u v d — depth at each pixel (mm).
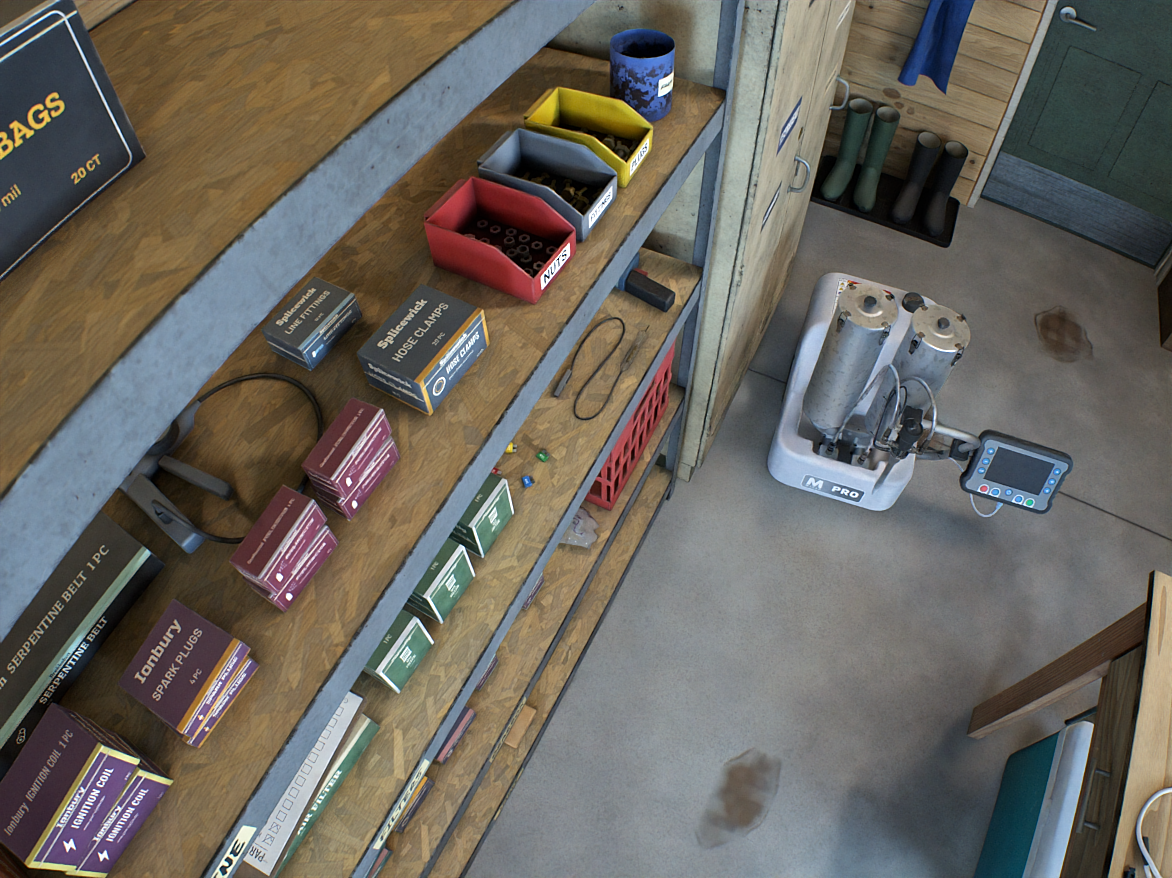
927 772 1817
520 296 909
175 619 634
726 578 2162
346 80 459
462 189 930
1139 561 2126
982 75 2612
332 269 954
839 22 1626
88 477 329
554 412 1332
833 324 1848
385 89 450
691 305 1518
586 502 1703
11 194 348
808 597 2120
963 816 1740
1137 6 2146
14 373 326
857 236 2981
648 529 2155
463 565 1095
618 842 1756
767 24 1104
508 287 907
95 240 380
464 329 809
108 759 509
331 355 871
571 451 1285
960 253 2930
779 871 1698
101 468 336
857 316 1769
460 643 1098
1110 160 2652
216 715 621
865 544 2209
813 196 3120
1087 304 2773
